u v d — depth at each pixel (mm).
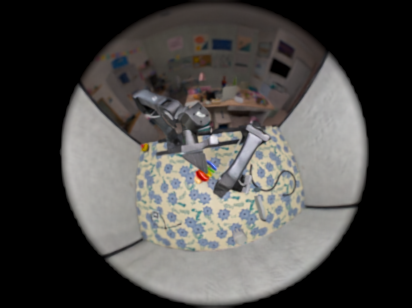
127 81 541
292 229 227
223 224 386
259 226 358
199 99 1041
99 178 147
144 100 197
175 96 2164
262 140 255
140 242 209
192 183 503
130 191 387
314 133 310
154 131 1482
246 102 1065
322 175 245
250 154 255
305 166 433
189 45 855
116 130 316
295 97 1630
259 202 393
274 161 558
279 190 457
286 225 303
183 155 241
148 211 391
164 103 202
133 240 174
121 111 760
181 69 1535
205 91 1229
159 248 232
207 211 426
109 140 257
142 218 354
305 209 318
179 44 751
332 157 166
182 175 525
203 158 260
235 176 264
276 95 1426
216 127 1578
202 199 460
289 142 612
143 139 1131
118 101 618
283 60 674
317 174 296
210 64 1532
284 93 1304
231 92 968
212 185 499
